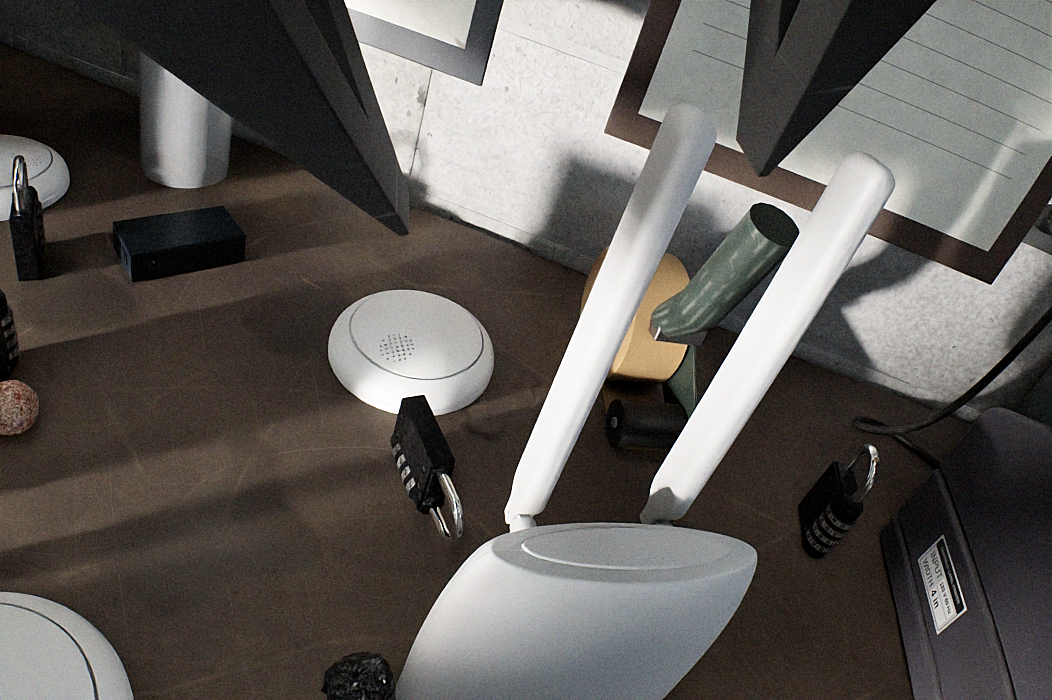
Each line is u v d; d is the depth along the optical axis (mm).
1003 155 295
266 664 288
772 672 360
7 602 246
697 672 349
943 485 426
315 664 296
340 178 84
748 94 102
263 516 354
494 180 688
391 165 97
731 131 323
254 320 486
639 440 473
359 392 448
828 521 433
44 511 310
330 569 341
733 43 304
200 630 291
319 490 381
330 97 74
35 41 759
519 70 629
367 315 485
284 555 339
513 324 580
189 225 515
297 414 424
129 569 303
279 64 67
